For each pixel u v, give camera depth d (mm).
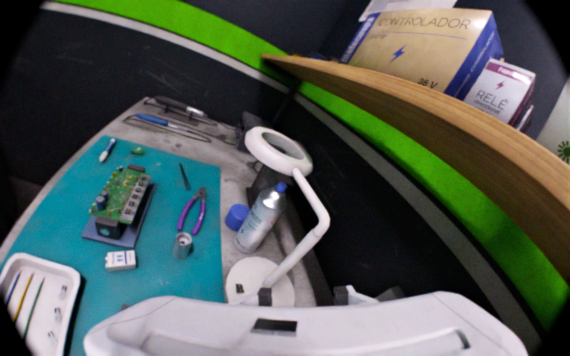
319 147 654
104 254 231
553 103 125
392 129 415
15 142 522
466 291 210
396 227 355
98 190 302
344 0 690
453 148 153
